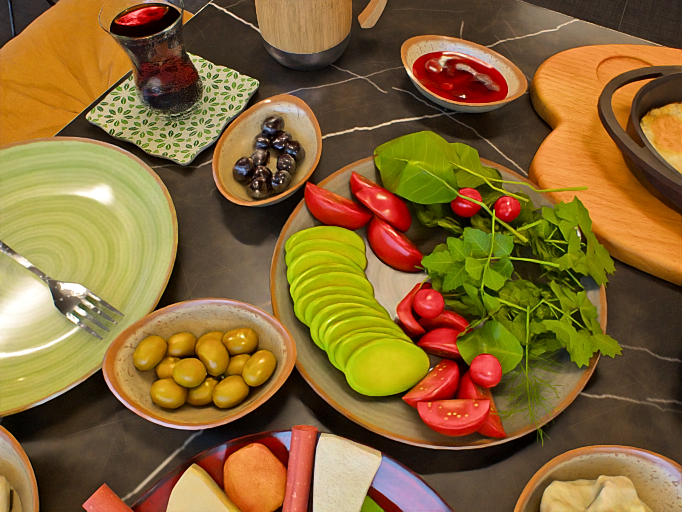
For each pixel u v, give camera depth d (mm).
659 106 420
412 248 354
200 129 437
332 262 350
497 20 528
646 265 365
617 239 366
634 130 378
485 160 394
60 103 864
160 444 312
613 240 367
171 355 319
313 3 418
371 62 494
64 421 319
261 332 328
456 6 540
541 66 463
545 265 329
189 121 446
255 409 323
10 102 823
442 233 383
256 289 367
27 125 808
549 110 440
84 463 306
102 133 447
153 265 358
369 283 349
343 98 468
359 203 392
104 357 303
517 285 332
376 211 359
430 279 363
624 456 280
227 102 454
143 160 430
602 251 353
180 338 320
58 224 388
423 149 345
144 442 313
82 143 408
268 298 363
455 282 334
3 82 838
